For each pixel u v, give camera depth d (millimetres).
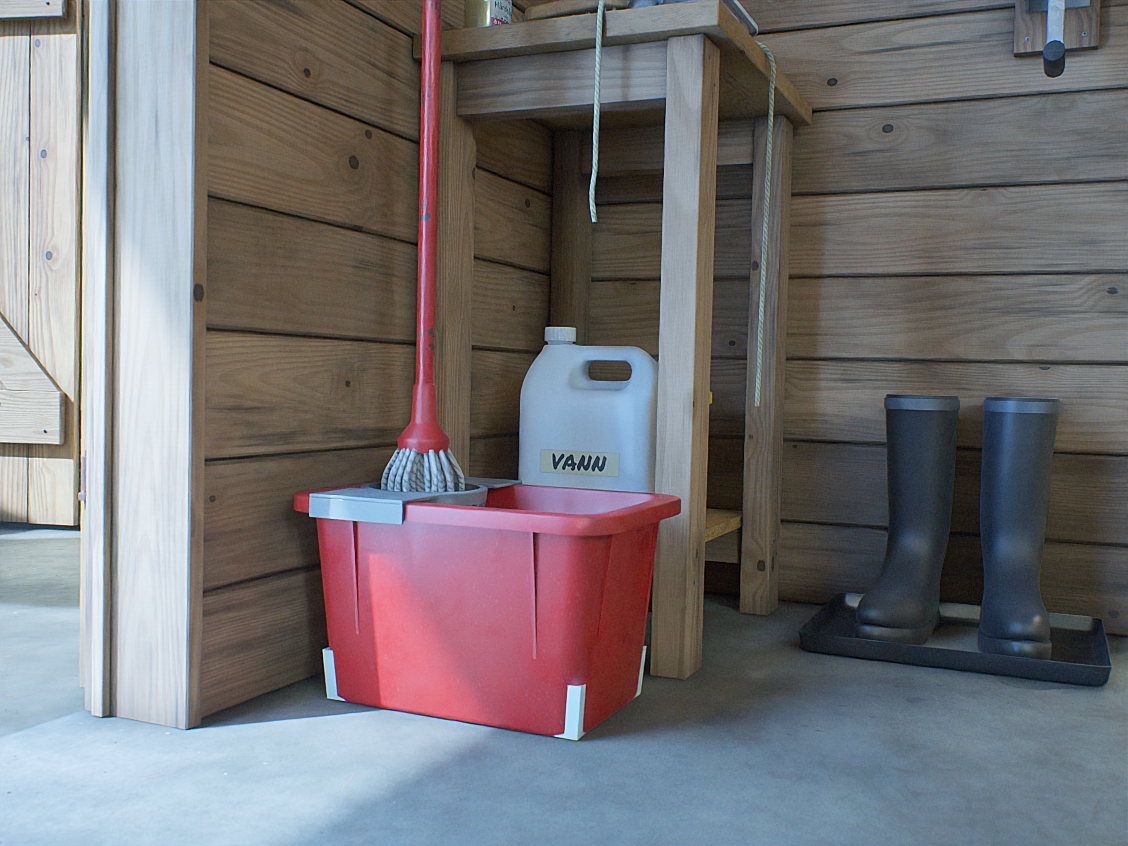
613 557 1176
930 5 1793
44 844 873
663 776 1057
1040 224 1736
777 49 1896
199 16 1133
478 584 1174
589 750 1126
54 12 2477
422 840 898
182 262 1142
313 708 1244
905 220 1818
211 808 953
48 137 2515
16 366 2529
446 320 1525
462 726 1193
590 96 1442
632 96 1419
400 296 1513
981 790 1040
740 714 1261
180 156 1139
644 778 1050
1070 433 1726
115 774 1027
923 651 1489
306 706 1251
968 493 1790
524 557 1148
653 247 1996
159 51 1147
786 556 1913
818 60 1868
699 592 1441
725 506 1955
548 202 1935
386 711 1240
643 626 1296
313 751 1102
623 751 1125
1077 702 1343
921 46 1800
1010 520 1618
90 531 1204
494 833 915
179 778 1021
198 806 956
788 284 1898
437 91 1303
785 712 1273
